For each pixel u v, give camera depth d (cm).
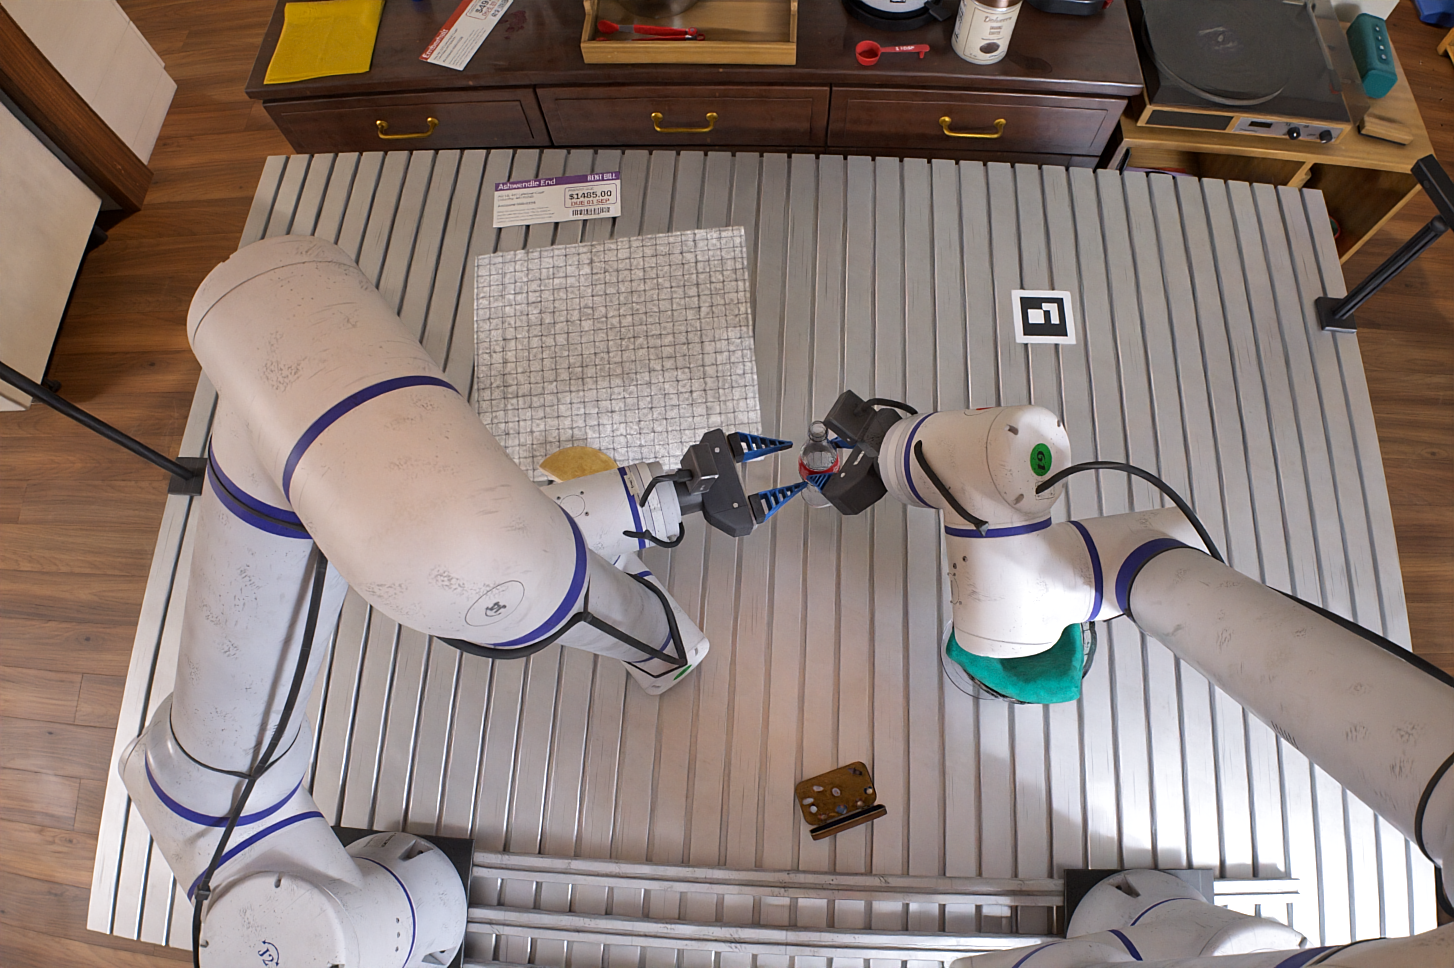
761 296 128.7
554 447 121.2
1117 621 112.7
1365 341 212.5
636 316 127.5
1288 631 53.0
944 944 98.3
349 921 75.7
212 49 251.7
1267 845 103.4
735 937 99.4
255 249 47.0
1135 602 70.3
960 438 74.9
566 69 135.2
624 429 121.9
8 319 191.2
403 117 144.5
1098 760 107.3
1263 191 133.9
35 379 201.9
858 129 146.8
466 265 132.7
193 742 68.4
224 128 240.6
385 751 109.0
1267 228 131.7
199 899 73.3
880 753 108.1
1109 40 136.0
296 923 73.3
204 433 123.5
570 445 121.3
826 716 109.6
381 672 112.2
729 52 132.2
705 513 96.8
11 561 199.6
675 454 120.6
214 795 72.0
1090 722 108.8
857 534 117.0
